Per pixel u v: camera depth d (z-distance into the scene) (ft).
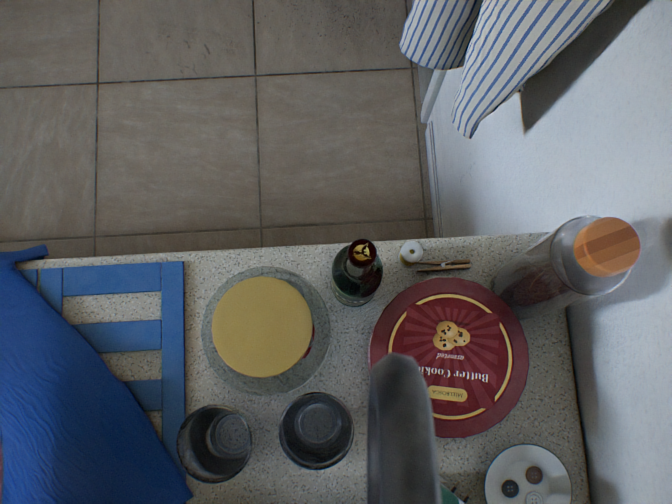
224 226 6.025
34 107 6.247
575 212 2.778
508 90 2.729
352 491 2.729
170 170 6.132
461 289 2.658
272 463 2.749
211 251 2.937
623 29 2.269
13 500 2.617
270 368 2.313
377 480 0.432
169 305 2.865
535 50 2.437
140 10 6.472
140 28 6.431
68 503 2.505
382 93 6.317
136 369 2.823
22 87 6.289
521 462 2.735
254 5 6.497
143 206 6.056
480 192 4.368
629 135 2.267
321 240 6.008
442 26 3.031
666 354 2.100
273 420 2.785
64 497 2.513
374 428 0.436
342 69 6.364
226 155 6.168
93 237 5.990
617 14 2.306
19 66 6.334
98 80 6.312
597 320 2.615
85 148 6.168
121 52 6.376
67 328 2.808
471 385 2.576
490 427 2.549
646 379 2.240
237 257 2.930
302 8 6.496
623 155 2.319
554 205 3.019
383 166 6.163
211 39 6.415
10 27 6.418
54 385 2.663
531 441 2.779
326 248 2.943
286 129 6.229
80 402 2.660
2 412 2.667
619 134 2.340
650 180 2.141
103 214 6.036
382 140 6.217
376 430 0.435
